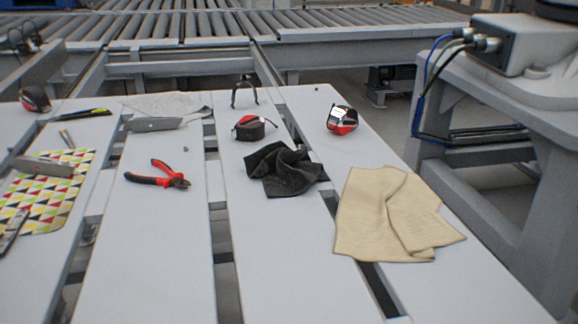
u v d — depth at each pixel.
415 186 0.887
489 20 1.561
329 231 0.755
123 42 2.770
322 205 0.827
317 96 1.387
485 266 0.678
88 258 1.826
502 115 3.300
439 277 0.655
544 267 1.375
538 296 1.415
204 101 1.341
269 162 0.917
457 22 3.248
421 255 0.693
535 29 1.398
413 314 0.591
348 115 1.098
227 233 1.981
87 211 0.806
